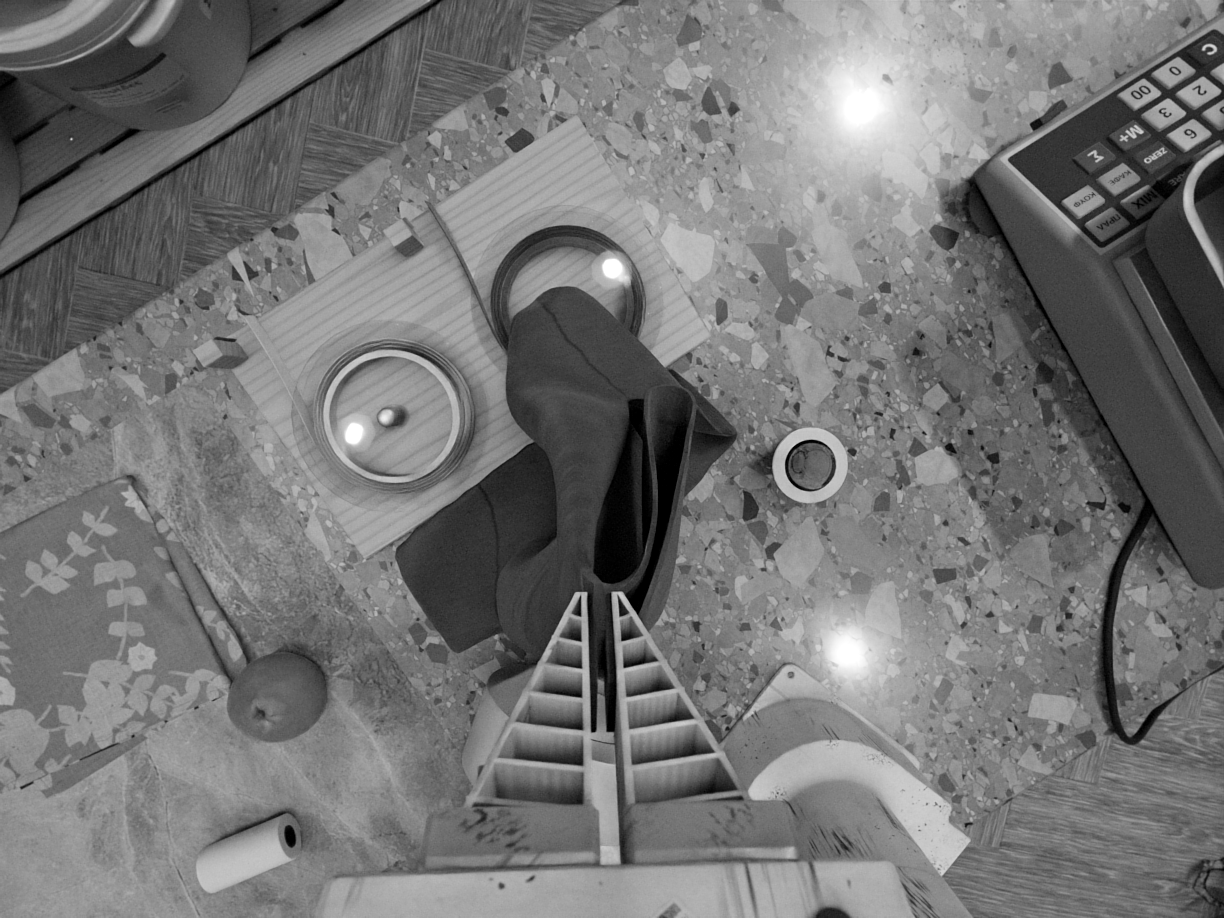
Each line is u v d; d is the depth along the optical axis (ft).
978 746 1.933
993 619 1.906
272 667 1.677
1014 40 1.785
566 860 0.438
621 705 0.559
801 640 1.878
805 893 0.397
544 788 0.517
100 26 3.311
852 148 1.782
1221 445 1.560
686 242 1.776
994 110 1.796
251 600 1.780
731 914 0.387
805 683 1.870
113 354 1.715
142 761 1.796
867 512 1.861
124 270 4.645
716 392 1.811
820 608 1.874
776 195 1.780
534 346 1.514
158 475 1.742
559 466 1.017
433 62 4.657
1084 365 1.761
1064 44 1.794
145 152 4.503
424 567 1.743
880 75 1.772
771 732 1.741
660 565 0.919
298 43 4.506
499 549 1.777
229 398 1.739
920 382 1.841
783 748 1.658
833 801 1.544
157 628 1.757
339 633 1.800
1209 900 5.310
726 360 1.806
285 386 1.700
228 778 1.813
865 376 1.831
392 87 4.654
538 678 0.584
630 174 1.754
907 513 1.868
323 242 1.723
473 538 1.773
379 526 1.741
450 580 1.741
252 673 1.670
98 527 1.727
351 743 1.825
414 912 0.382
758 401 1.820
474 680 1.833
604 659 0.658
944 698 1.916
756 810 0.467
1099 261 1.558
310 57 4.517
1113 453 1.889
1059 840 5.379
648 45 1.732
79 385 1.716
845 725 1.735
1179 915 5.488
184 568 1.747
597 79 1.731
